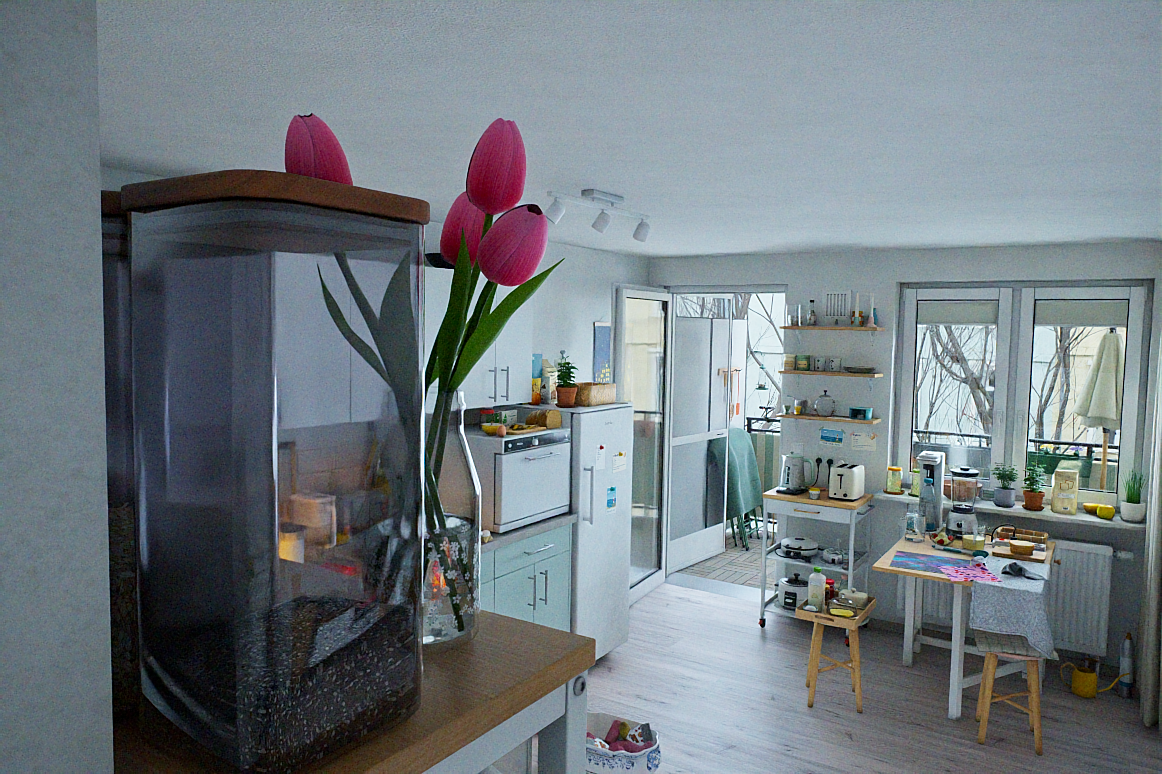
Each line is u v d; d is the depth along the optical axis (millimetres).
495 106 1889
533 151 2368
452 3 1289
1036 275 4608
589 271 5261
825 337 5263
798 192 2986
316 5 1307
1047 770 3516
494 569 3665
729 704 4083
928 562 3971
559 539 4086
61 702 269
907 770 3496
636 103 1843
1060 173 2551
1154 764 3581
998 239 4345
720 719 3924
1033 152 2265
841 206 3301
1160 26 1332
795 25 1356
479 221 470
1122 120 1914
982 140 2136
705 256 5665
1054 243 4487
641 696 4154
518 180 413
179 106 1939
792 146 2244
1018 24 1334
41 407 259
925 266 4919
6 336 250
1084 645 4456
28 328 255
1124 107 1805
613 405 4468
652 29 1385
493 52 1516
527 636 455
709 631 5065
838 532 5279
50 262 259
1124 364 4514
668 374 5871
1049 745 3731
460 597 429
